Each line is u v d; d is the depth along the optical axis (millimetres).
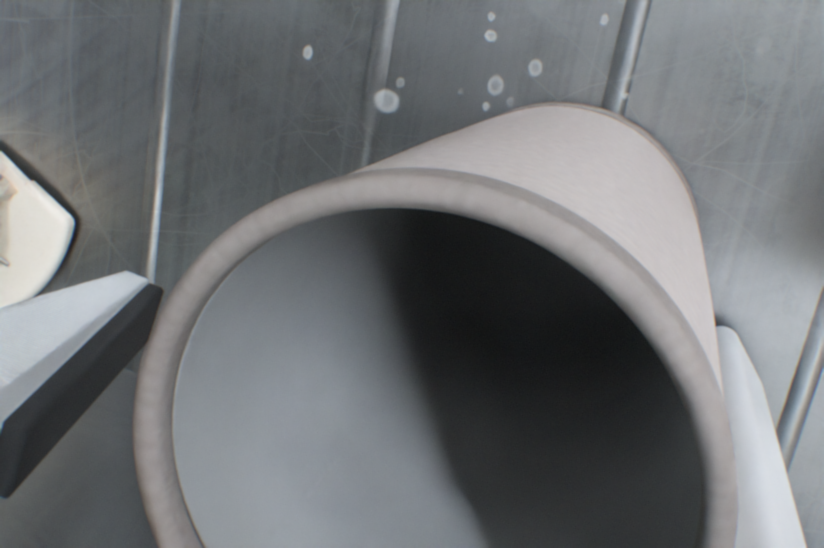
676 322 85
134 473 229
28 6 250
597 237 87
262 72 235
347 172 235
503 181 92
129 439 242
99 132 253
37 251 261
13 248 263
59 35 249
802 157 204
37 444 74
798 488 223
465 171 96
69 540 203
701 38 204
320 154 236
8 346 73
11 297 268
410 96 226
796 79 201
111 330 87
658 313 84
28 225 259
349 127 232
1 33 254
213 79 240
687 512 104
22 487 217
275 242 104
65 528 207
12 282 266
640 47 208
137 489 224
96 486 222
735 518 87
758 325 216
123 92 248
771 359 217
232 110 240
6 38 254
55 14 248
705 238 214
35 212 257
